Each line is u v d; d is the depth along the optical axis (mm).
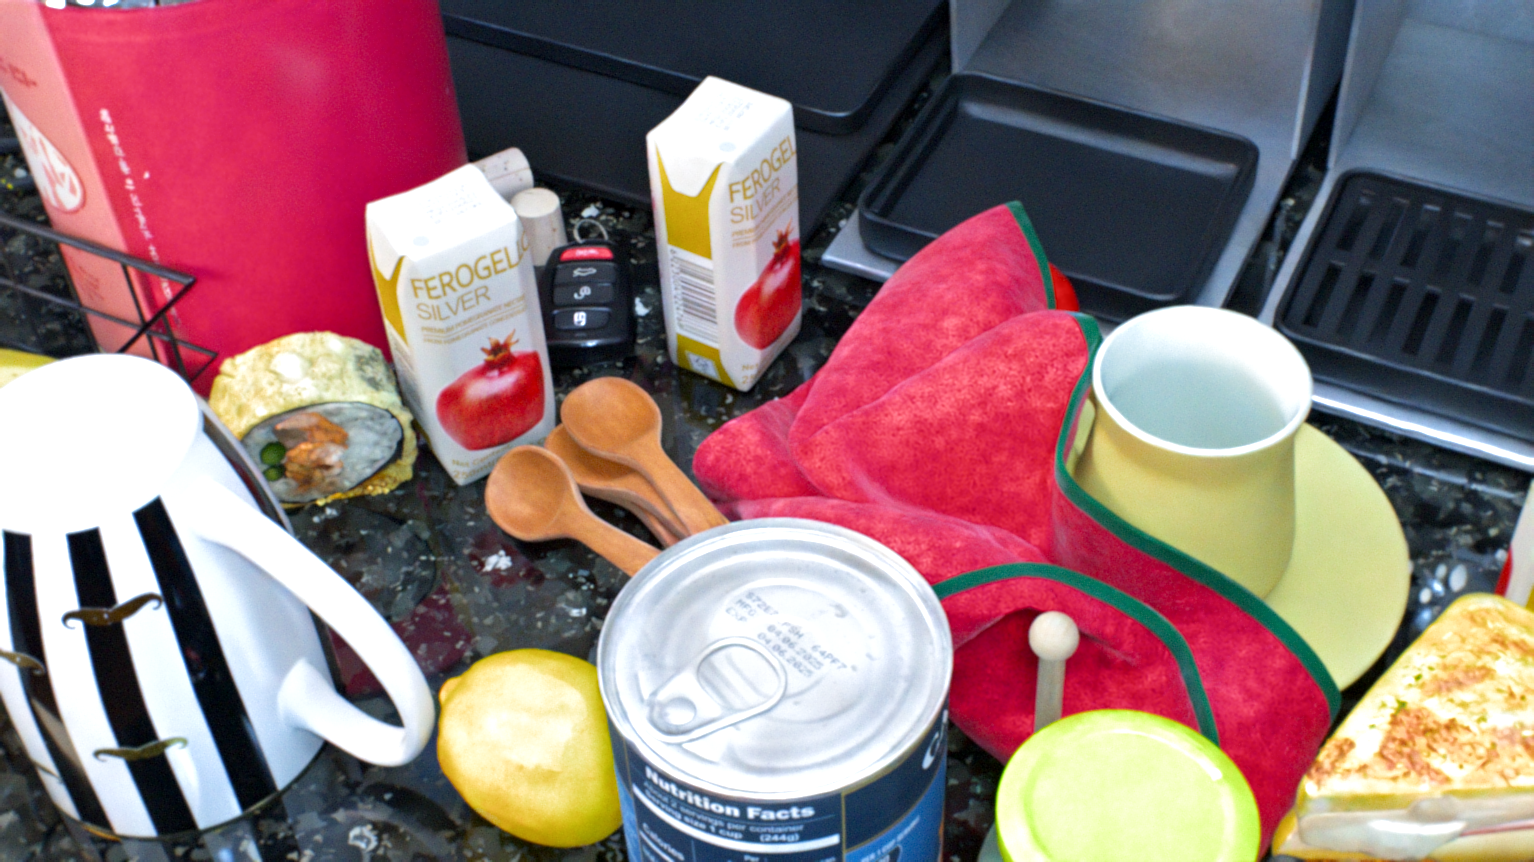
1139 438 563
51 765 573
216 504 530
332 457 662
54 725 554
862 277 756
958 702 575
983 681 572
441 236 618
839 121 794
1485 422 666
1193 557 585
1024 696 568
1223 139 763
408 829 587
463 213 625
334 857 581
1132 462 576
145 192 649
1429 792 477
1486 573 639
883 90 813
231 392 648
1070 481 585
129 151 637
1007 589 543
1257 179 772
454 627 641
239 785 583
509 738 548
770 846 469
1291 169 777
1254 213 757
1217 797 455
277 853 583
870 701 477
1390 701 497
